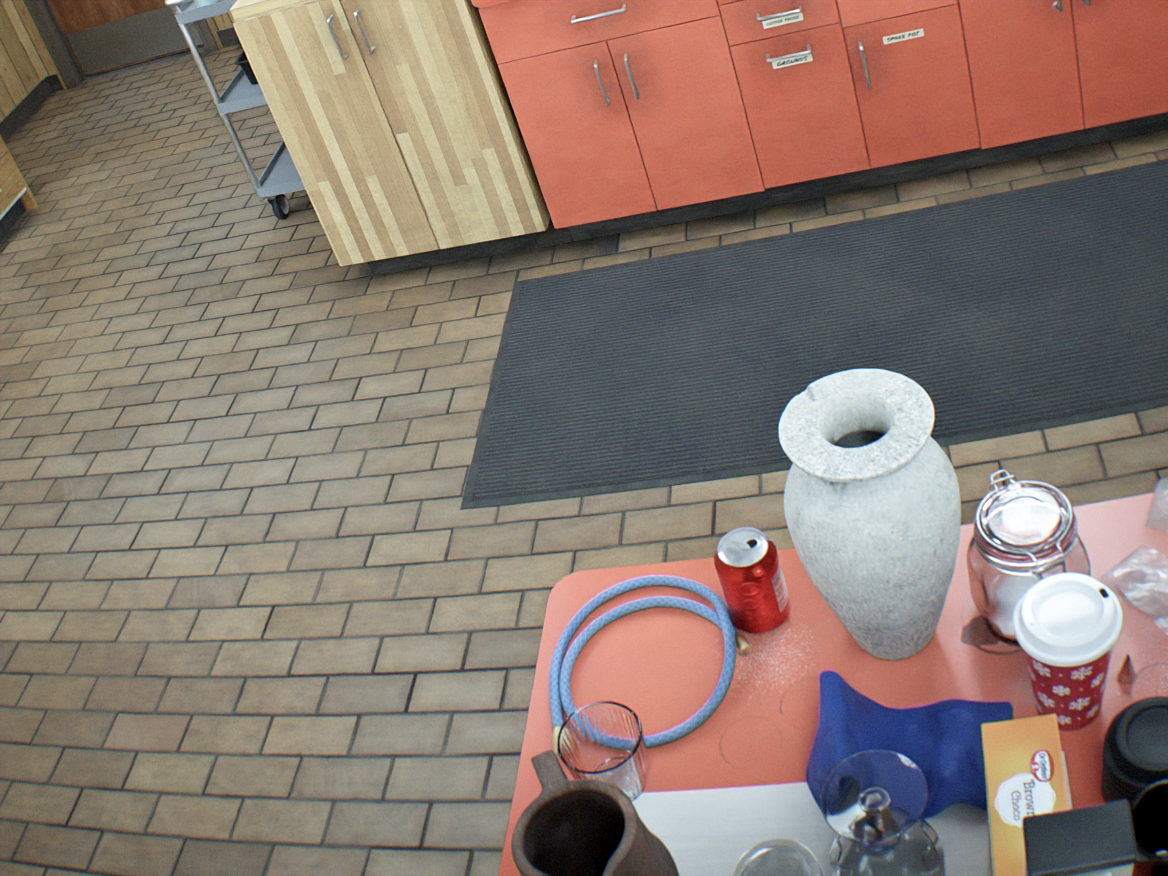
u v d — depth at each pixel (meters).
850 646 1.167
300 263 4.089
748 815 1.038
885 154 3.232
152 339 3.960
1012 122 3.113
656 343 3.094
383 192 3.601
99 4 6.497
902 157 3.226
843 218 3.295
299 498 3.017
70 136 5.994
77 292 4.444
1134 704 0.907
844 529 1.019
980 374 2.595
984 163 3.273
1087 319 2.614
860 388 1.074
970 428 2.469
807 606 1.231
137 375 3.790
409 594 2.608
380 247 3.703
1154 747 0.867
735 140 3.298
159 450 3.392
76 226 4.984
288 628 2.625
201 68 4.102
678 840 1.039
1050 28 2.968
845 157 3.259
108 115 6.076
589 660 1.266
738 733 1.123
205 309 4.023
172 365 3.777
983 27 3.004
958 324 2.761
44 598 2.961
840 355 2.816
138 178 5.215
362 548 2.785
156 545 3.022
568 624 1.307
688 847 1.029
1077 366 2.503
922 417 1.016
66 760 2.446
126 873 2.135
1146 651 1.025
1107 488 2.198
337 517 2.909
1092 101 3.038
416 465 2.989
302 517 2.949
